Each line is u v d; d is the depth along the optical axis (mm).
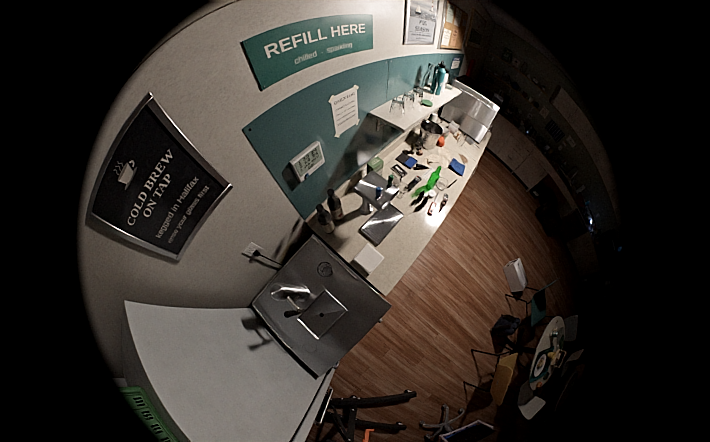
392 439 1180
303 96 441
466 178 1159
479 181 2121
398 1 180
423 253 1881
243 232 672
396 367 1537
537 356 712
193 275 529
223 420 213
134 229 207
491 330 1524
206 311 586
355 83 535
